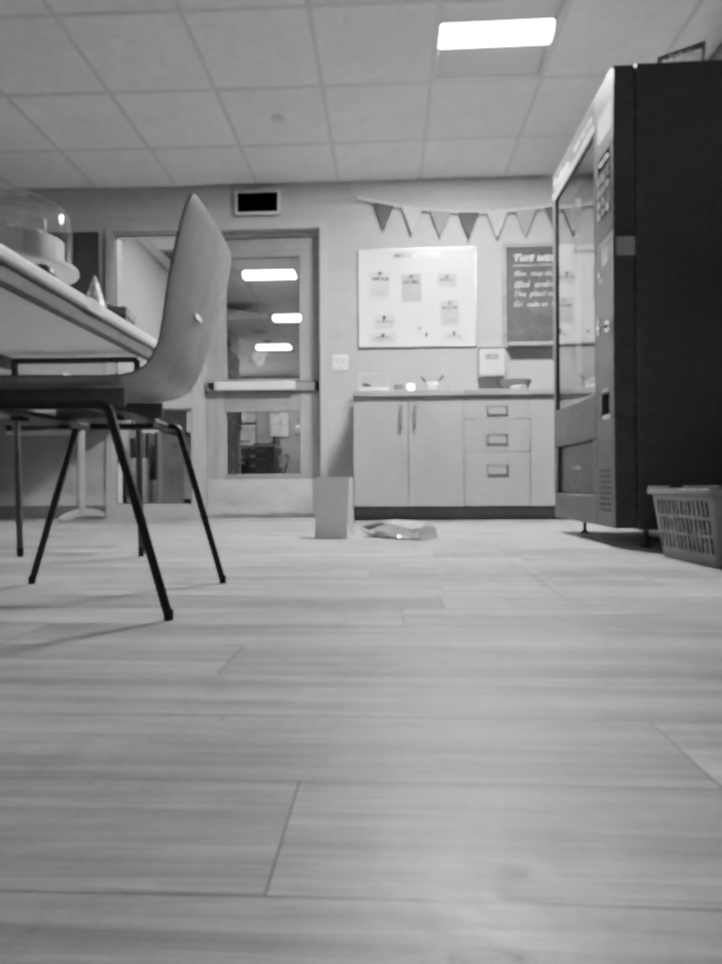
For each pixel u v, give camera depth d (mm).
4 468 4945
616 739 636
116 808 506
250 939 360
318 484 3019
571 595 1447
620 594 1457
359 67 3519
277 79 3619
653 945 355
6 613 1281
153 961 345
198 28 3219
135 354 2074
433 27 3218
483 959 344
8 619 1224
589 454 2810
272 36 3276
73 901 394
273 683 818
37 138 4228
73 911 385
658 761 586
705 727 667
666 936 362
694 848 448
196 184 4868
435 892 400
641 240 2461
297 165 4584
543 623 1159
